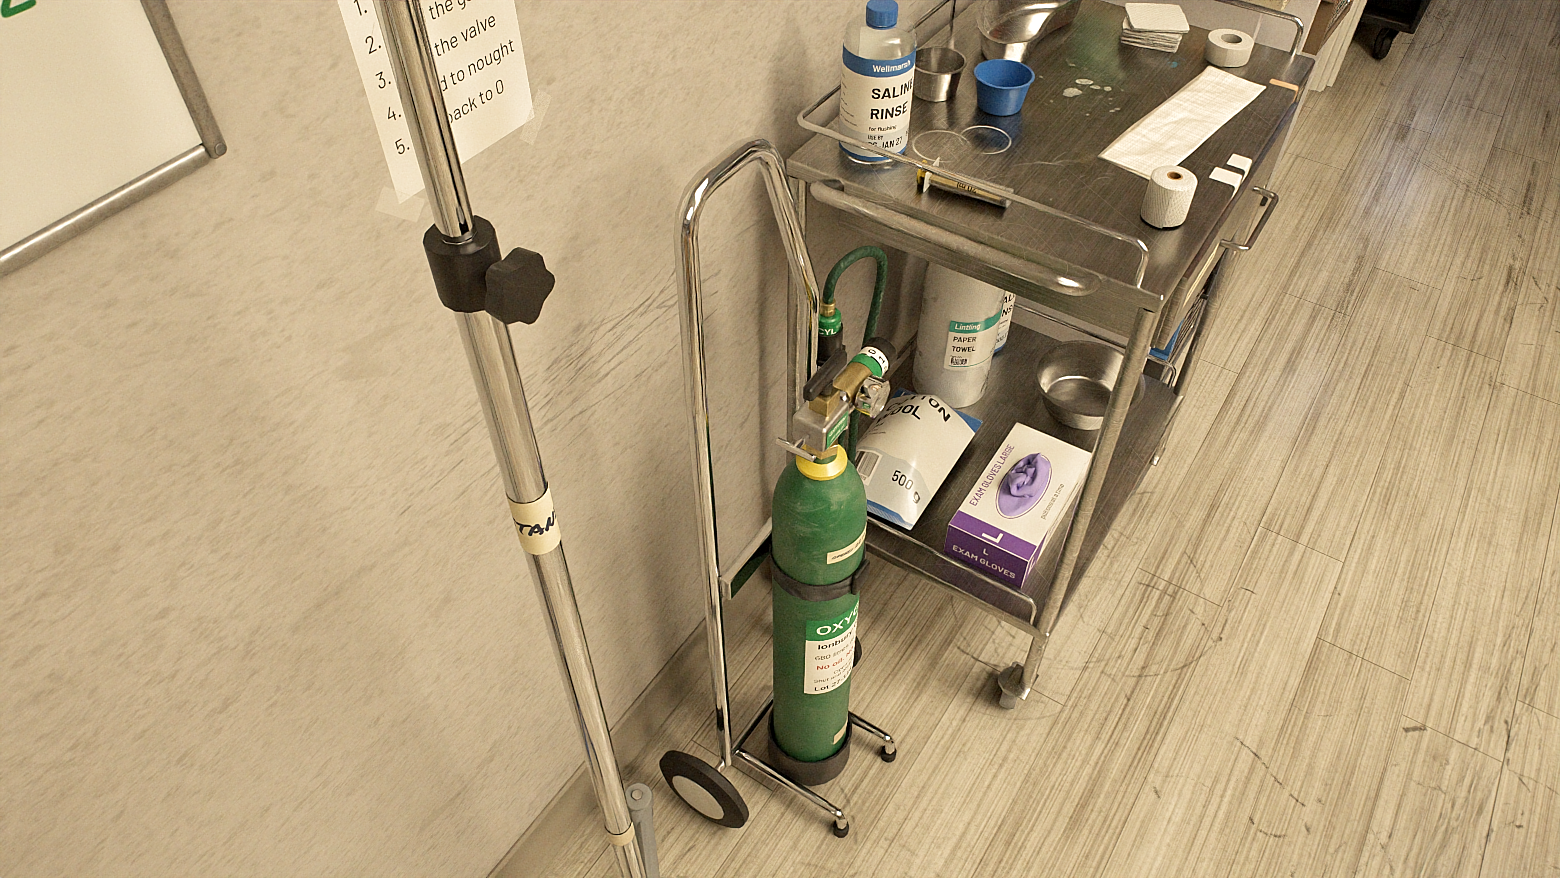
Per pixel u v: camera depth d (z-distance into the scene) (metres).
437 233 0.502
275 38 0.660
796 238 1.045
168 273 0.664
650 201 1.082
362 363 0.837
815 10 1.201
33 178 0.564
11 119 0.543
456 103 0.807
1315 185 2.676
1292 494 1.982
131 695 0.775
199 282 0.686
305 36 0.677
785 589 1.221
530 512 0.635
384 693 1.041
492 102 0.838
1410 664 1.735
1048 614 1.440
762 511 1.700
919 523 1.601
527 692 1.287
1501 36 3.241
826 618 1.247
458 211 0.484
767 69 1.166
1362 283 2.410
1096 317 1.180
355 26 0.704
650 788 1.487
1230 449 2.059
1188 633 1.775
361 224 0.779
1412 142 2.819
